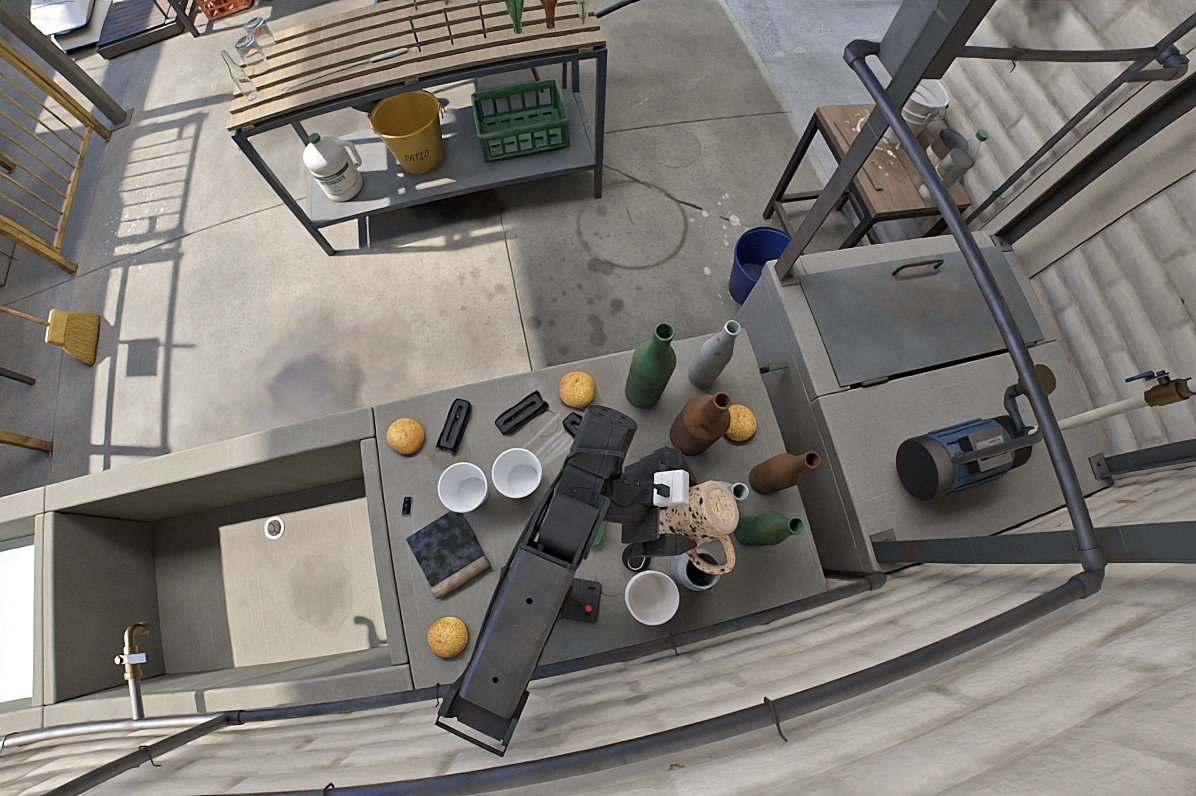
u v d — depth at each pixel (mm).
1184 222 826
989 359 1119
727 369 1020
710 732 397
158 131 2298
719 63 2367
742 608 892
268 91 1325
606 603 895
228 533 1256
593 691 724
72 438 1801
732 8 2516
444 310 1957
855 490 1031
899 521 1013
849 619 753
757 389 1009
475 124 1769
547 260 2020
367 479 954
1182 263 845
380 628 1198
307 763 578
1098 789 214
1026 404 1088
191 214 2115
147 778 549
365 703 744
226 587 1216
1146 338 958
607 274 2003
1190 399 885
